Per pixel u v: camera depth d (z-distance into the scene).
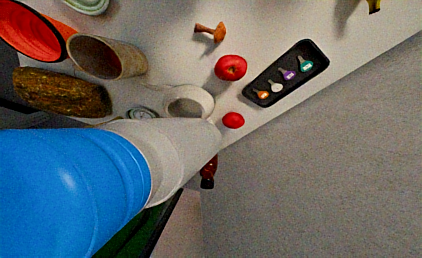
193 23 0.221
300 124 0.307
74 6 0.199
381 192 0.153
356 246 0.143
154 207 0.545
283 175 0.259
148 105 0.352
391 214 0.139
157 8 0.209
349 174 0.185
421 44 0.219
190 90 0.258
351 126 0.222
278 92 0.307
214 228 0.307
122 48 0.199
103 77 0.221
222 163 0.460
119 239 0.434
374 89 0.231
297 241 0.182
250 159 0.362
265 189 0.270
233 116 0.323
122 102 0.348
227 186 0.364
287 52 0.236
